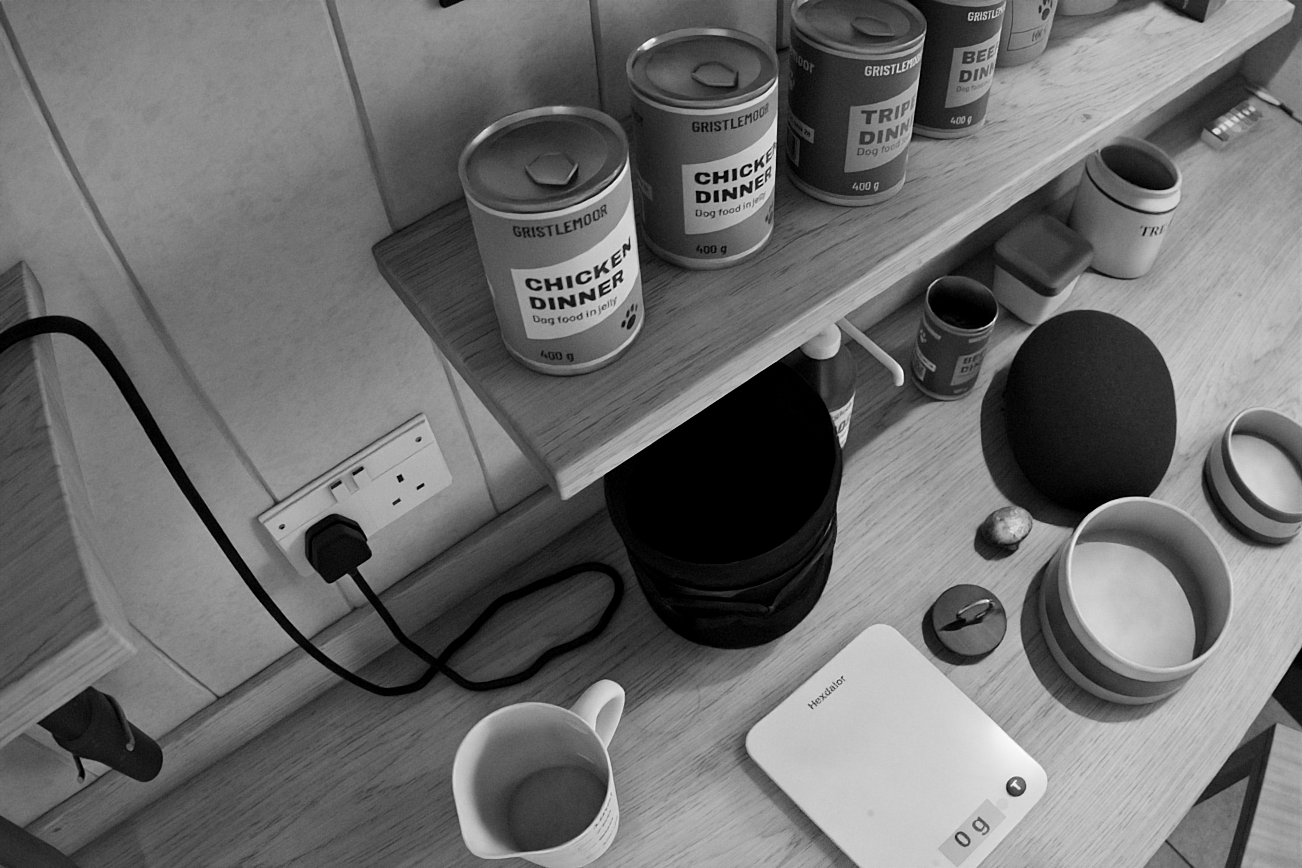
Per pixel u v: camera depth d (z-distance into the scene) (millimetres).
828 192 511
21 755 548
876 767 687
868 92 450
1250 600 760
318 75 419
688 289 479
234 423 528
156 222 406
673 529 829
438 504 722
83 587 249
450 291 488
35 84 311
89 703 488
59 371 413
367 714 747
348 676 685
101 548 279
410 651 784
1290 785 694
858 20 452
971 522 839
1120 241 981
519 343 438
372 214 503
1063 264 935
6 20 280
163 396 476
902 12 459
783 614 699
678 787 704
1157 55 635
